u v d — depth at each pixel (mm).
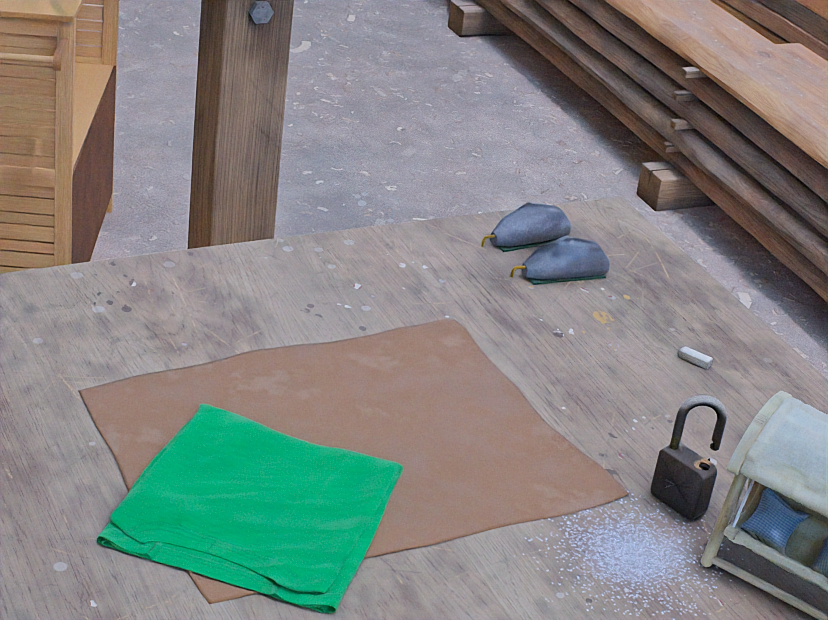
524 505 1595
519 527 1567
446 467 1633
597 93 4349
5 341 1739
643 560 1544
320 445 1631
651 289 2007
